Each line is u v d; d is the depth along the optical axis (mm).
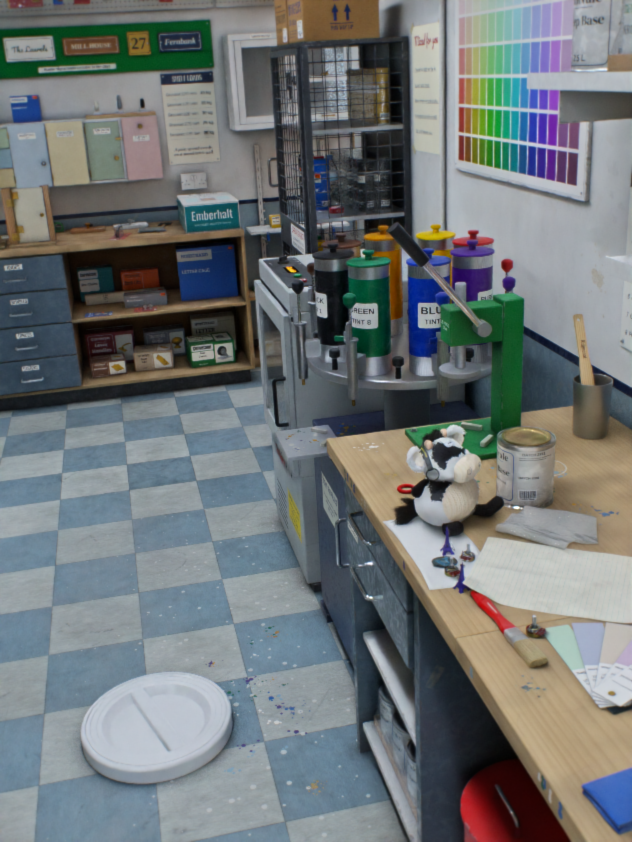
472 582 1525
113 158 5151
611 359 2225
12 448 4675
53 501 4062
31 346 5060
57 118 5221
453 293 1914
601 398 2053
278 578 3349
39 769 2485
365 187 3552
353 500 2107
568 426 2173
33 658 2965
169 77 5273
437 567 1600
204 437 4677
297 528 3299
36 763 2508
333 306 2433
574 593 1502
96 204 5425
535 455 1744
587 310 2309
